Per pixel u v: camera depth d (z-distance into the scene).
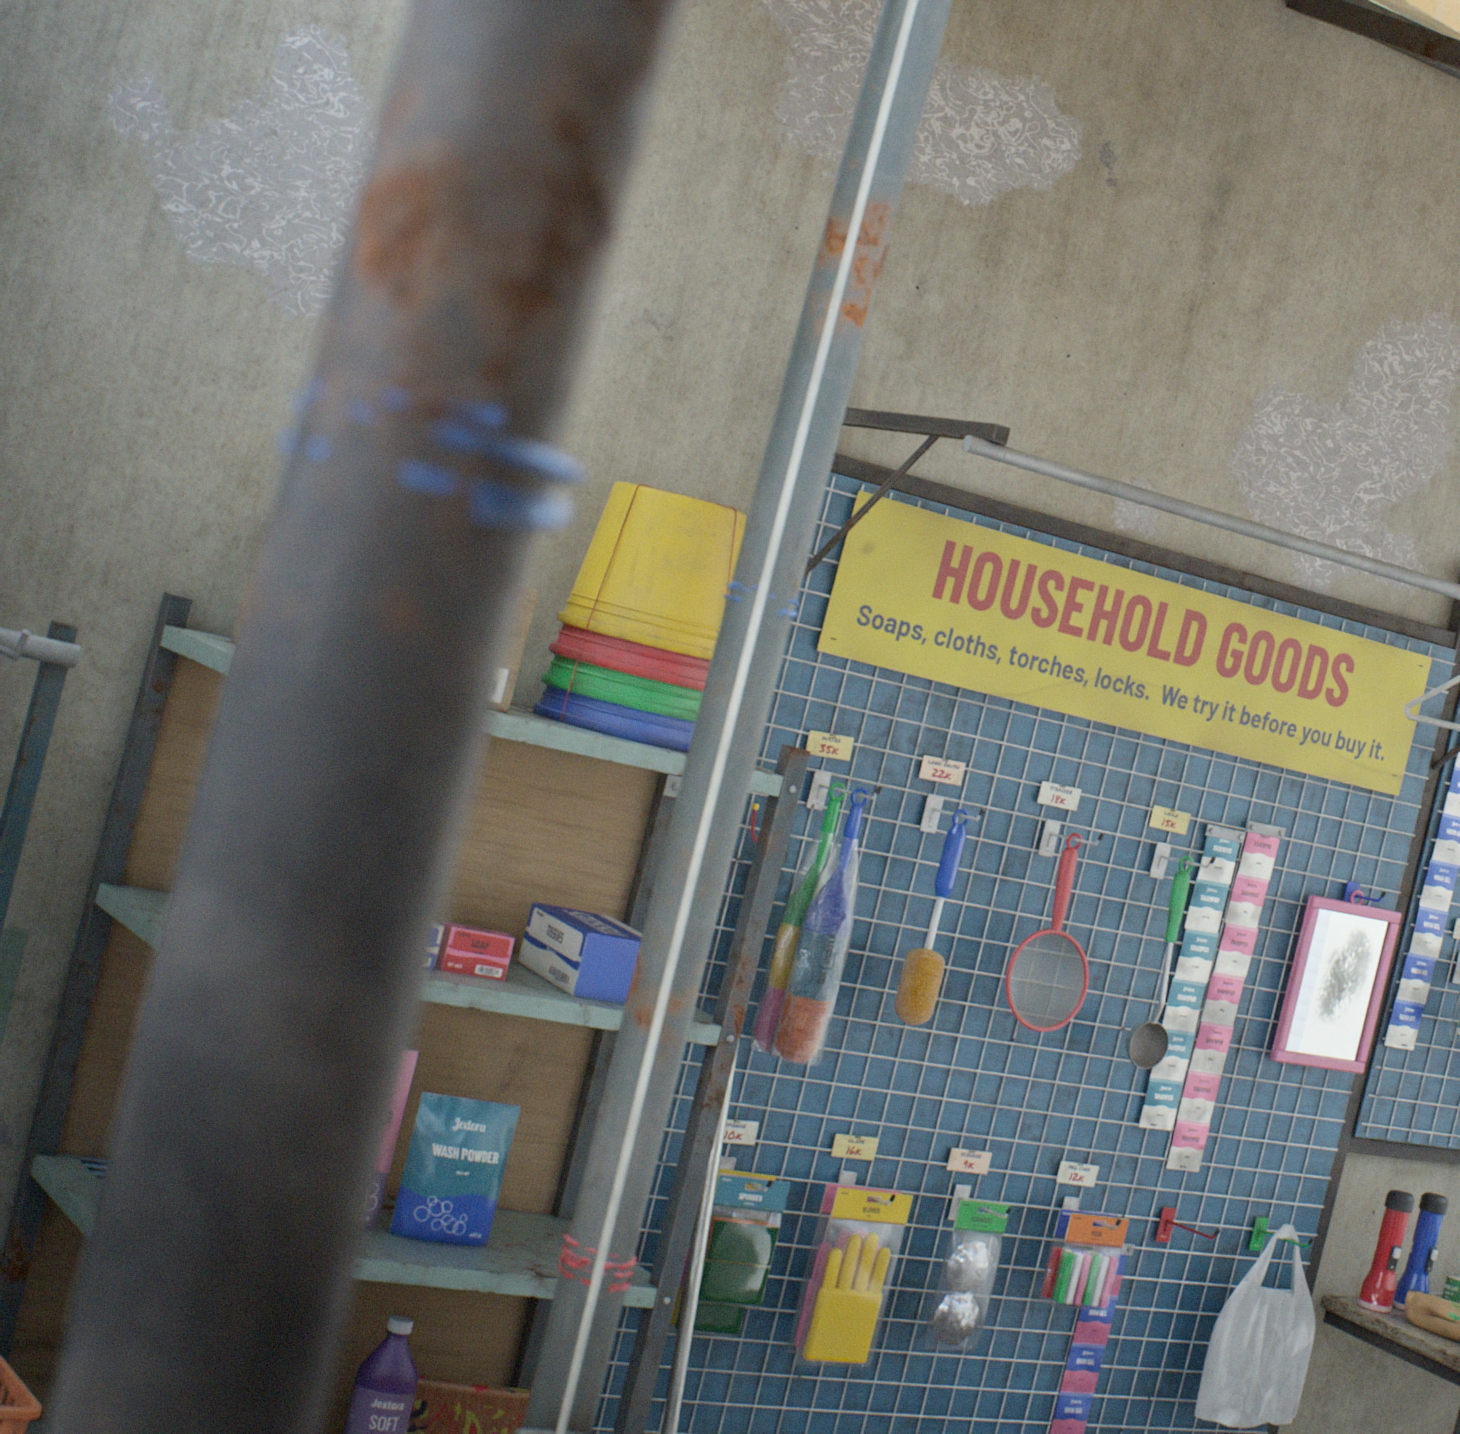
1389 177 4.713
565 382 0.494
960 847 4.114
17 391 3.411
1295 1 4.546
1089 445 4.385
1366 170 4.683
